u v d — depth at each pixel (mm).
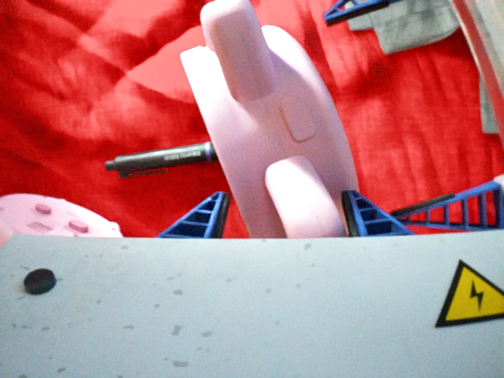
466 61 293
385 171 313
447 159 305
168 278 69
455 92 298
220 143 145
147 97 331
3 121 350
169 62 326
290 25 311
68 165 346
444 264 65
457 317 52
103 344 55
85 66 336
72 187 348
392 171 312
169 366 52
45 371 50
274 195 140
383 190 314
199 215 144
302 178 138
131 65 330
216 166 330
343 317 57
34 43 340
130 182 340
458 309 54
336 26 306
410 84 303
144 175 338
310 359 51
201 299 64
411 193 311
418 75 301
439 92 300
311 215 129
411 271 64
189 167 333
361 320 56
